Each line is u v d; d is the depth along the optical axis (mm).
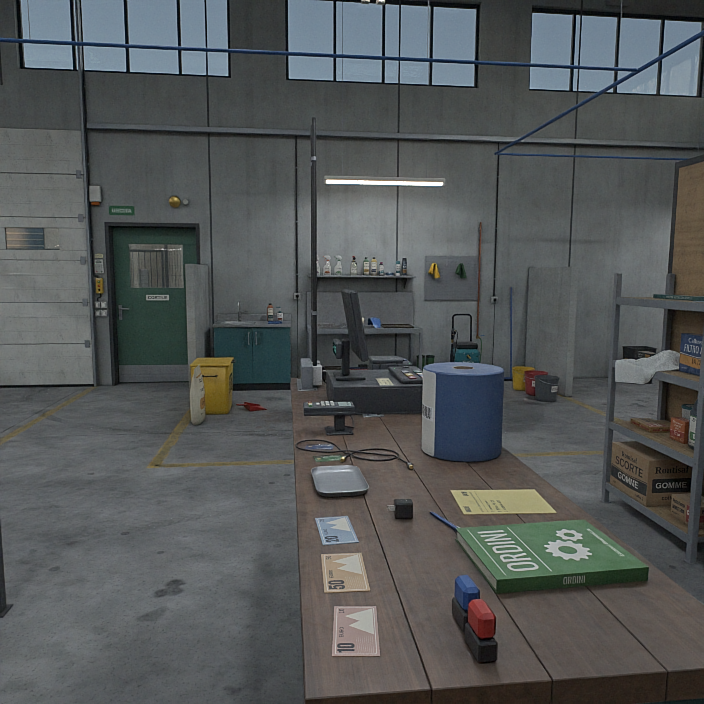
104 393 7544
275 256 8130
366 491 1464
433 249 8367
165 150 7802
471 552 1131
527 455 5017
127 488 4198
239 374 7688
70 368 7938
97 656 2350
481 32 8078
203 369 6348
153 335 8225
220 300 8118
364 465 1687
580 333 8770
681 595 1006
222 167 7909
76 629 2528
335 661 830
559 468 4684
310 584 1036
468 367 1825
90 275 7800
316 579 1053
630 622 927
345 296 2455
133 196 7826
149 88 7687
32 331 7825
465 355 8092
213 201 7949
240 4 7688
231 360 6643
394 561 1121
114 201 7807
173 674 2247
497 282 8532
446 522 1285
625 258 8708
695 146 8517
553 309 7777
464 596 895
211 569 3049
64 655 2355
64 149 7598
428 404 1767
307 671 808
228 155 7899
